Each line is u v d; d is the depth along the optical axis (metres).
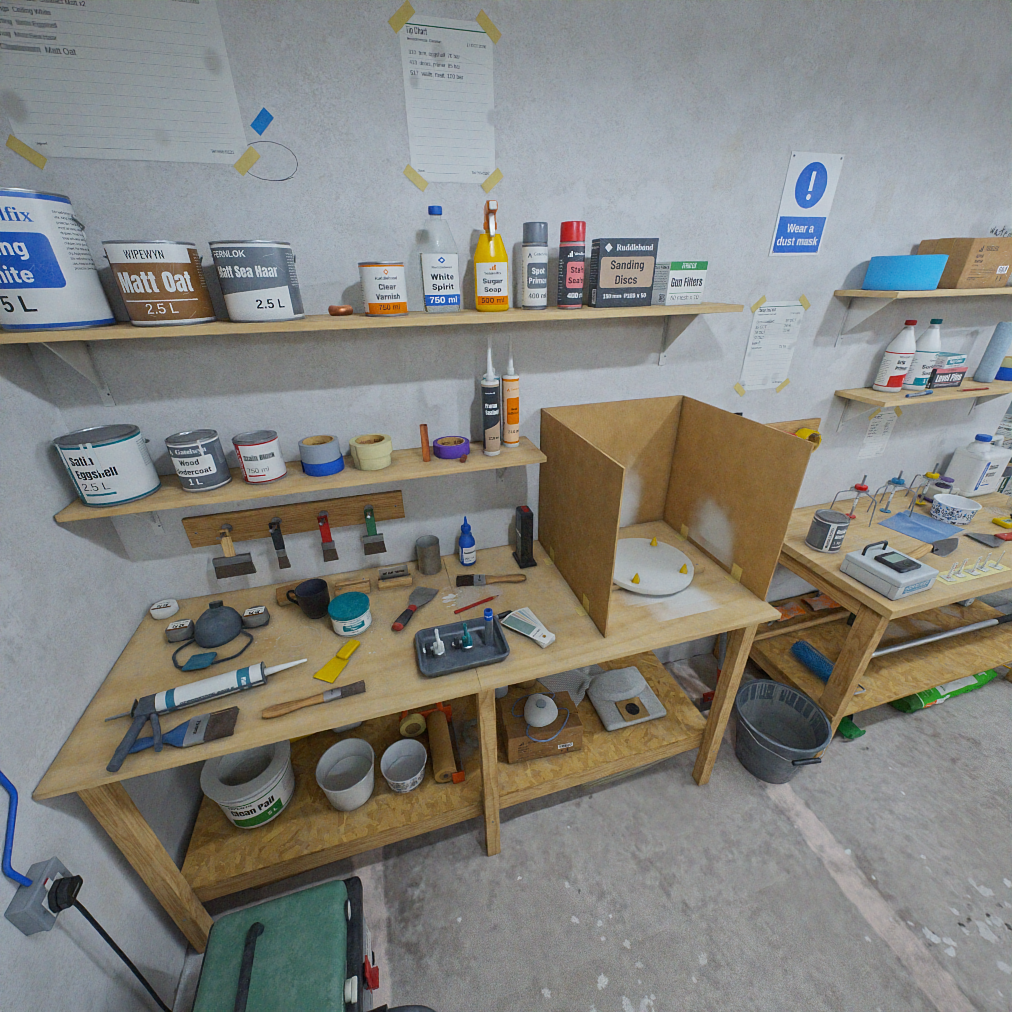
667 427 1.615
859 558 1.518
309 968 0.942
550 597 1.383
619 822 1.605
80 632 1.071
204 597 1.408
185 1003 1.220
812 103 1.282
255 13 0.911
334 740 1.631
